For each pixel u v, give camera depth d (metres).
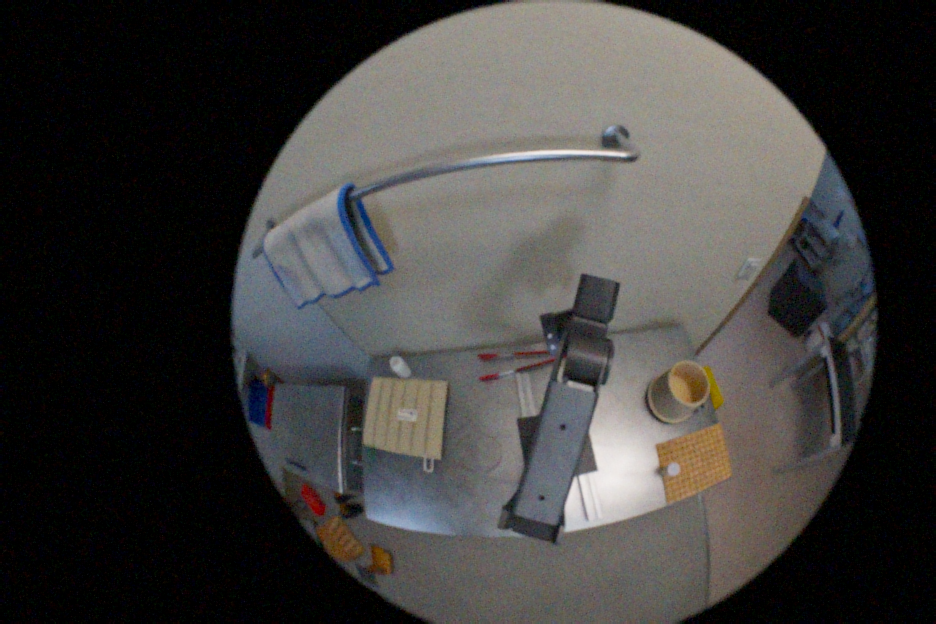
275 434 0.542
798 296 1.646
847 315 1.117
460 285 0.632
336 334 0.687
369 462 0.618
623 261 0.644
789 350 1.839
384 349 0.822
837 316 1.713
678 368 0.734
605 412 0.762
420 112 0.274
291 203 0.288
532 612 0.803
